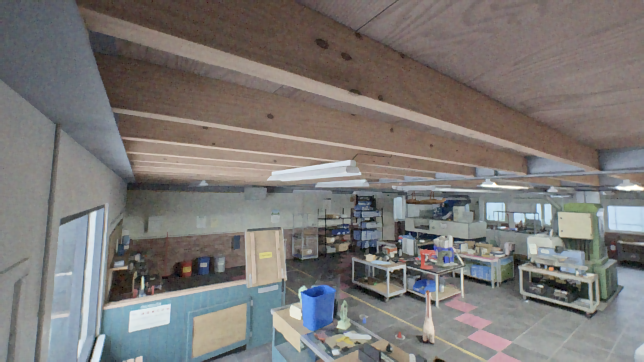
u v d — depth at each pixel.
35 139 0.862
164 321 3.480
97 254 3.024
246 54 0.583
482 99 1.239
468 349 4.170
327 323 2.959
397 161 2.711
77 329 2.050
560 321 5.167
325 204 11.176
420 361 2.005
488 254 7.486
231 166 2.920
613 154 2.597
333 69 0.725
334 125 1.489
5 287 0.697
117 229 4.367
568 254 5.833
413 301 6.050
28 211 0.844
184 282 7.115
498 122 1.328
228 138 1.735
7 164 0.692
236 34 0.572
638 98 1.273
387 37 0.813
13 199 0.738
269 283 4.307
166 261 7.481
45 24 0.420
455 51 0.886
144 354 3.341
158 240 7.547
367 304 5.845
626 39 0.806
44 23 0.417
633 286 7.319
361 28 0.771
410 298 6.225
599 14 0.699
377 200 12.909
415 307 5.723
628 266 9.506
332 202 11.398
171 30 0.500
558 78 1.074
